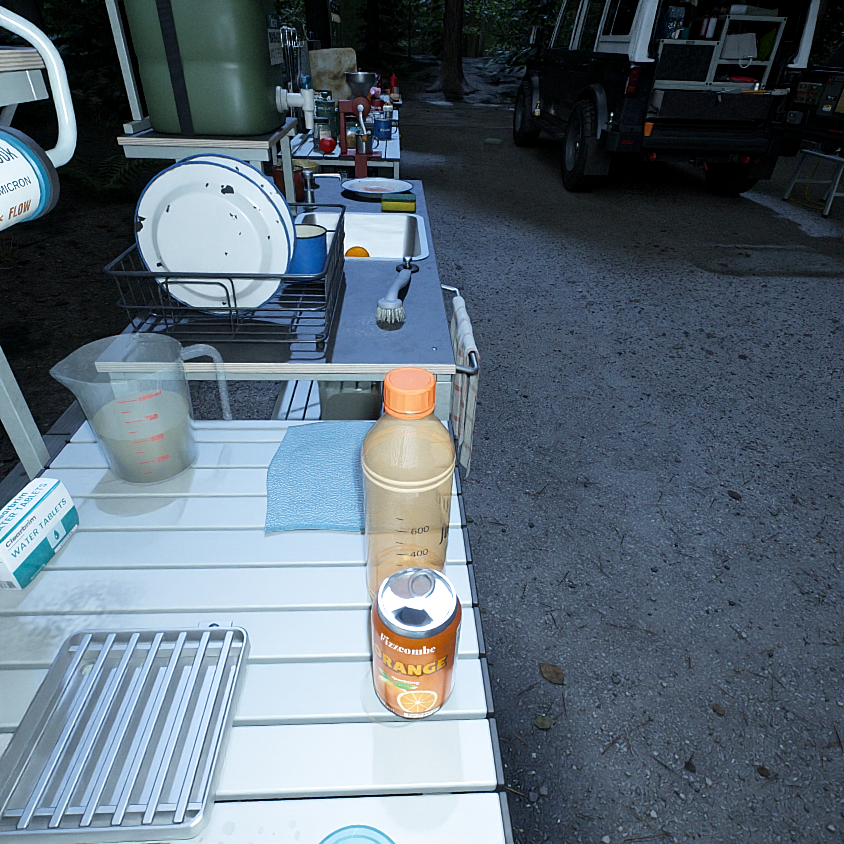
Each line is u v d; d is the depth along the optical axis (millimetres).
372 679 465
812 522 1795
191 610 519
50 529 552
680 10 4821
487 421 2212
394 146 2516
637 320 3073
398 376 411
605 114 5067
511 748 1189
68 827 368
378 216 1488
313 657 482
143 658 469
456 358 1018
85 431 736
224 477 669
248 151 1062
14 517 519
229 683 453
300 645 488
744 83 4824
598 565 1617
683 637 1428
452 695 456
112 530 599
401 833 375
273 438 737
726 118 4975
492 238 4282
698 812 1101
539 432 2161
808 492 1918
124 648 461
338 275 1000
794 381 2566
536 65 7612
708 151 4904
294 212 1458
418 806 389
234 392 2329
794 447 2128
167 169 759
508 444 2090
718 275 3737
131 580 540
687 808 1106
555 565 1611
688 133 4912
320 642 491
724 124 4903
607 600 1515
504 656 1364
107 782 391
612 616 1473
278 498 634
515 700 1276
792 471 2011
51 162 408
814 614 1500
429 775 405
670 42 4629
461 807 389
